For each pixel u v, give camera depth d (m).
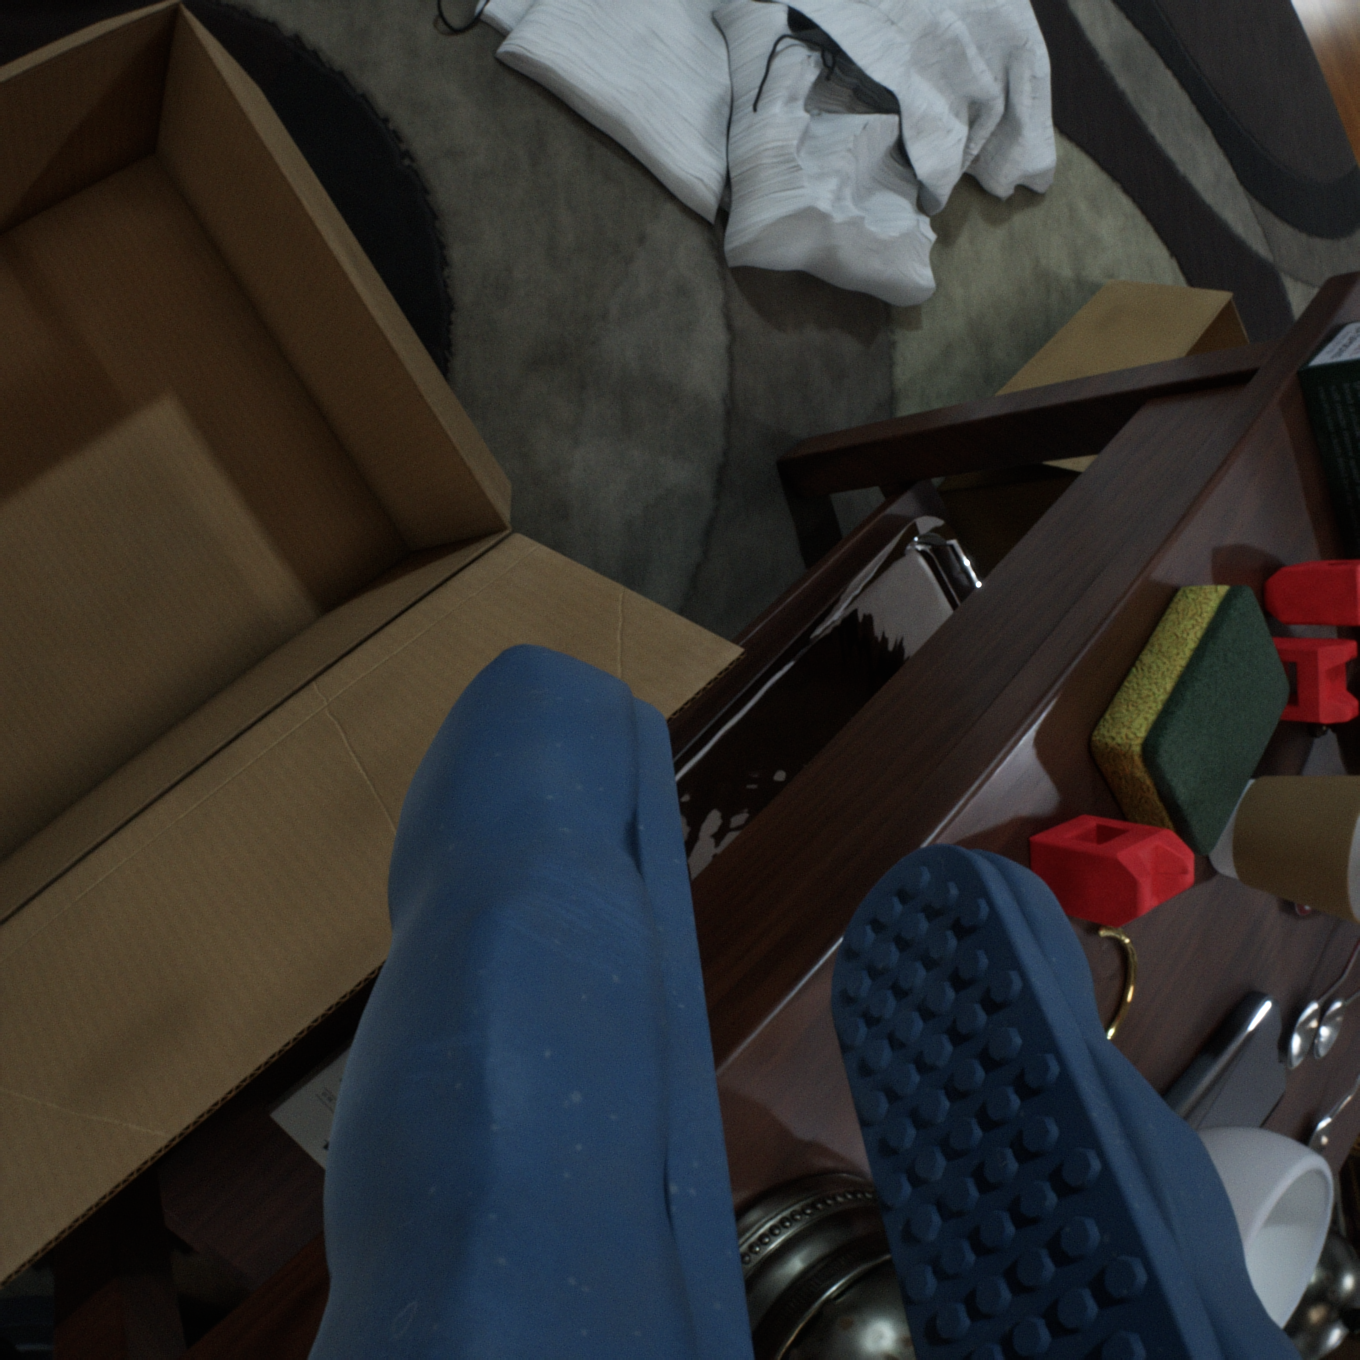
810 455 0.912
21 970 0.435
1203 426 0.529
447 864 0.058
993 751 0.340
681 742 0.729
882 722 0.465
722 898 0.417
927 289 1.002
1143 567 0.382
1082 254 1.198
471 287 0.799
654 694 0.473
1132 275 1.256
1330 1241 0.422
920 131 0.909
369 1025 0.053
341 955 0.404
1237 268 1.409
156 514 0.682
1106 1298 0.053
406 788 0.467
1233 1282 0.054
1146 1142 0.061
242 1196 0.577
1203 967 0.417
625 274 0.870
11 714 0.636
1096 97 1.220
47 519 0.643
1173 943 0.402
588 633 0.516
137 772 0.603
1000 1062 0.071
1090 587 0.392
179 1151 0.557
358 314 0.566
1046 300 1.160
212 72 0.503
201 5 0.669
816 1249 0.272
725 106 0.873
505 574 0.571
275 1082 0.588
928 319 1.057
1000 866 0.087
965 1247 0.065
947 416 0.780
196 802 0.494
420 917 0.055
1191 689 0.343
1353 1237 1.659
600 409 0.864
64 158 0.571
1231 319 1.051
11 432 0.627
